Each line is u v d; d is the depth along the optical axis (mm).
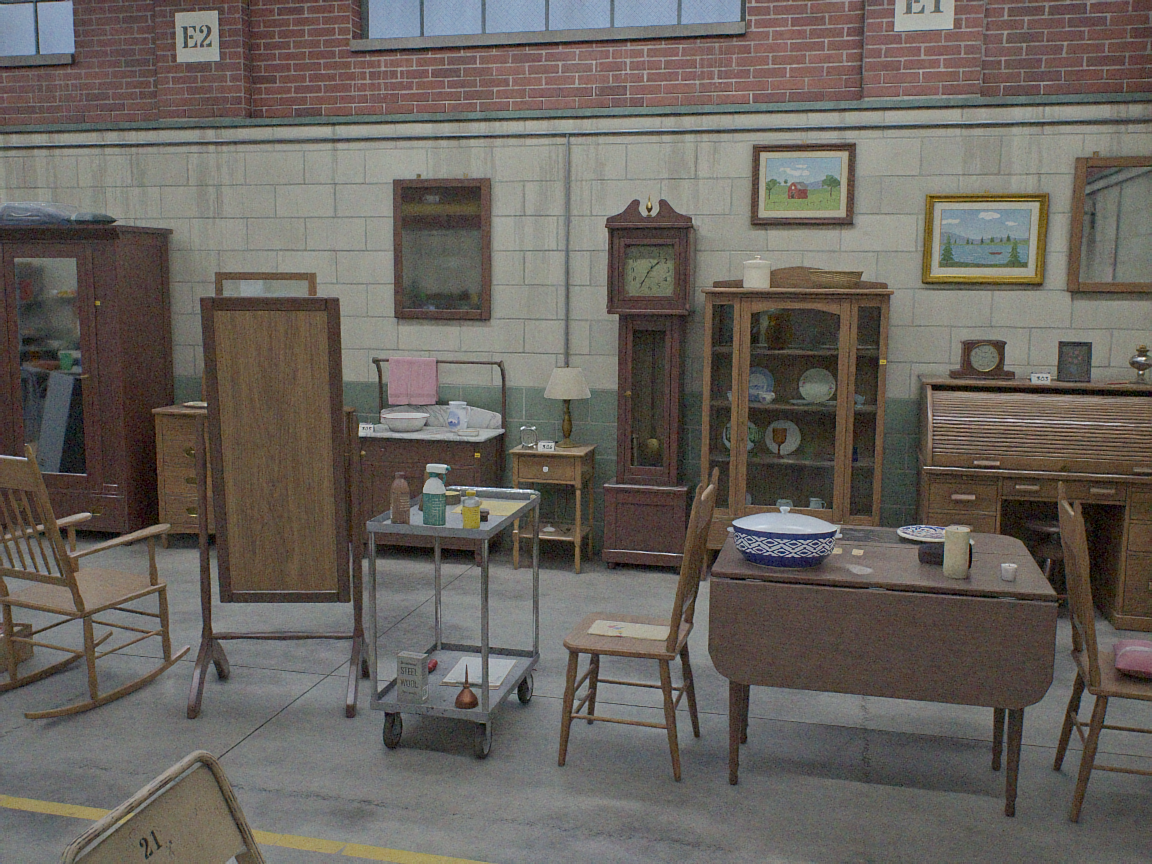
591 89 6548
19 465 4083
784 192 6251
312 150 6912
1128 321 5921
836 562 3714
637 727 4209
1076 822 3491
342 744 4036
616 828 3436
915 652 3456
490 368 6809
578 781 3754
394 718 3985
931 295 6143
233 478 4391
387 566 6512
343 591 4513
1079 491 5399
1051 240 5962
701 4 6494
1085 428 5423
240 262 7124
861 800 3633
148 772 3798
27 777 3753
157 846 1932
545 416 6764
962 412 5594
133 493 6945
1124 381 5838
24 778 3746
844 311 5869
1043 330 6027
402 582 6175
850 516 5998
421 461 6512
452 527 3897
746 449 6086
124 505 6894
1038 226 5951
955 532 3506
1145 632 5393
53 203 6931
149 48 7199
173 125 7092
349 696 4299
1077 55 5913
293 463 4386
